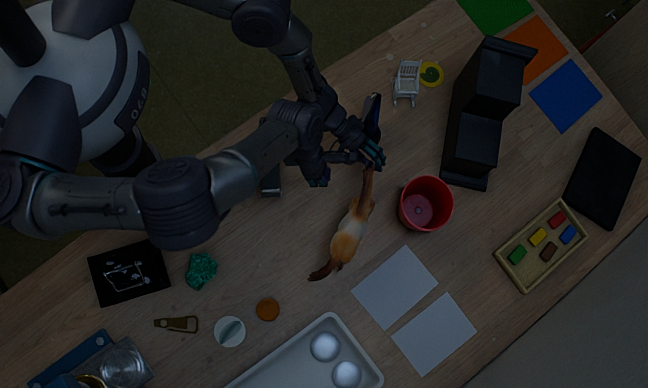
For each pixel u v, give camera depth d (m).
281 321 1.171
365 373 1.164
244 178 0.677
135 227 0.656
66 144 0.727
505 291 1.230
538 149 1.305
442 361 1.187
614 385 0.717
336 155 0.883
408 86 1.257
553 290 1.242
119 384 1.078
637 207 1.304
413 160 1.268
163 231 0.635
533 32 1.363
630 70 1.383
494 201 1.268
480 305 1.219
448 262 1.230
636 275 1.025
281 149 0.757
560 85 1.341
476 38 1.346
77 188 0.672
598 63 1.471
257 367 1.119
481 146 1.166
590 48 1.463
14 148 0.692
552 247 1.242
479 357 1.196
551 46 1.361
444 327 1.201
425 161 1.270
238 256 1.189
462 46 1.338
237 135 1.240
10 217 0.685
